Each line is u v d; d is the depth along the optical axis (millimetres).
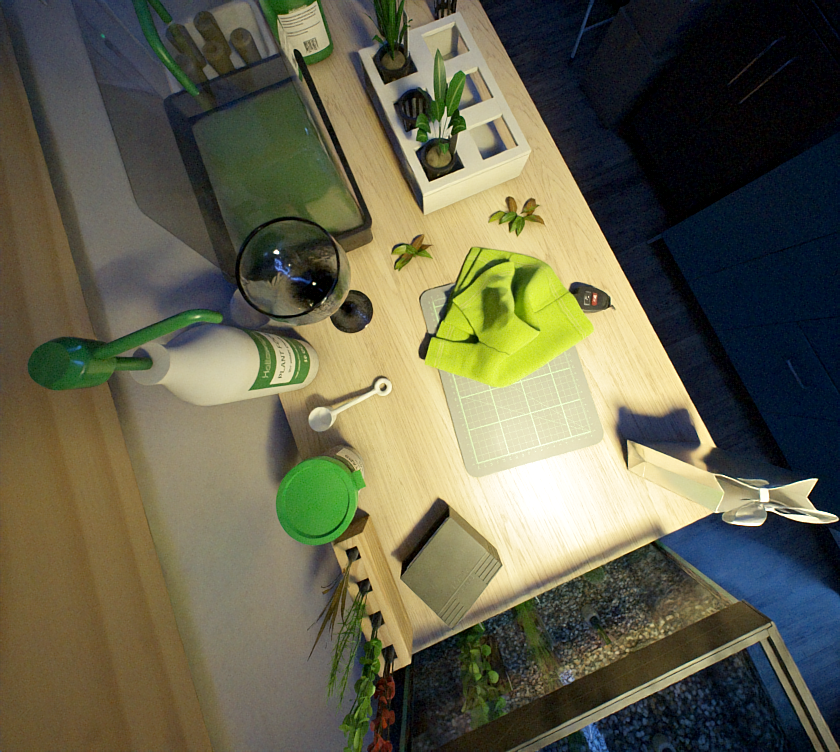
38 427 137
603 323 347
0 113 178
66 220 203
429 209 357
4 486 120
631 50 1117
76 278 181
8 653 105
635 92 1179
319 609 286
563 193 367
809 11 729
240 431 282
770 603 1112
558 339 328
